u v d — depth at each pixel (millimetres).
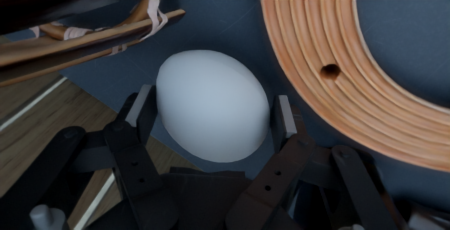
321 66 163
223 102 151
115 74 227
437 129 170
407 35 162
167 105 157
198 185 113
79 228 2864
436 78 173
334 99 172
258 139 169
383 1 154
